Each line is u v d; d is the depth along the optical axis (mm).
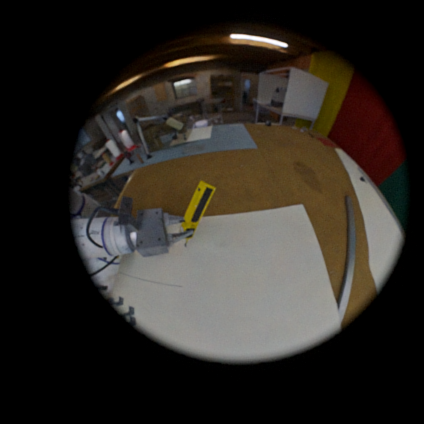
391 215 355
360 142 1084
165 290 221
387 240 262
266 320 184
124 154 541
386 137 595
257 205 446
